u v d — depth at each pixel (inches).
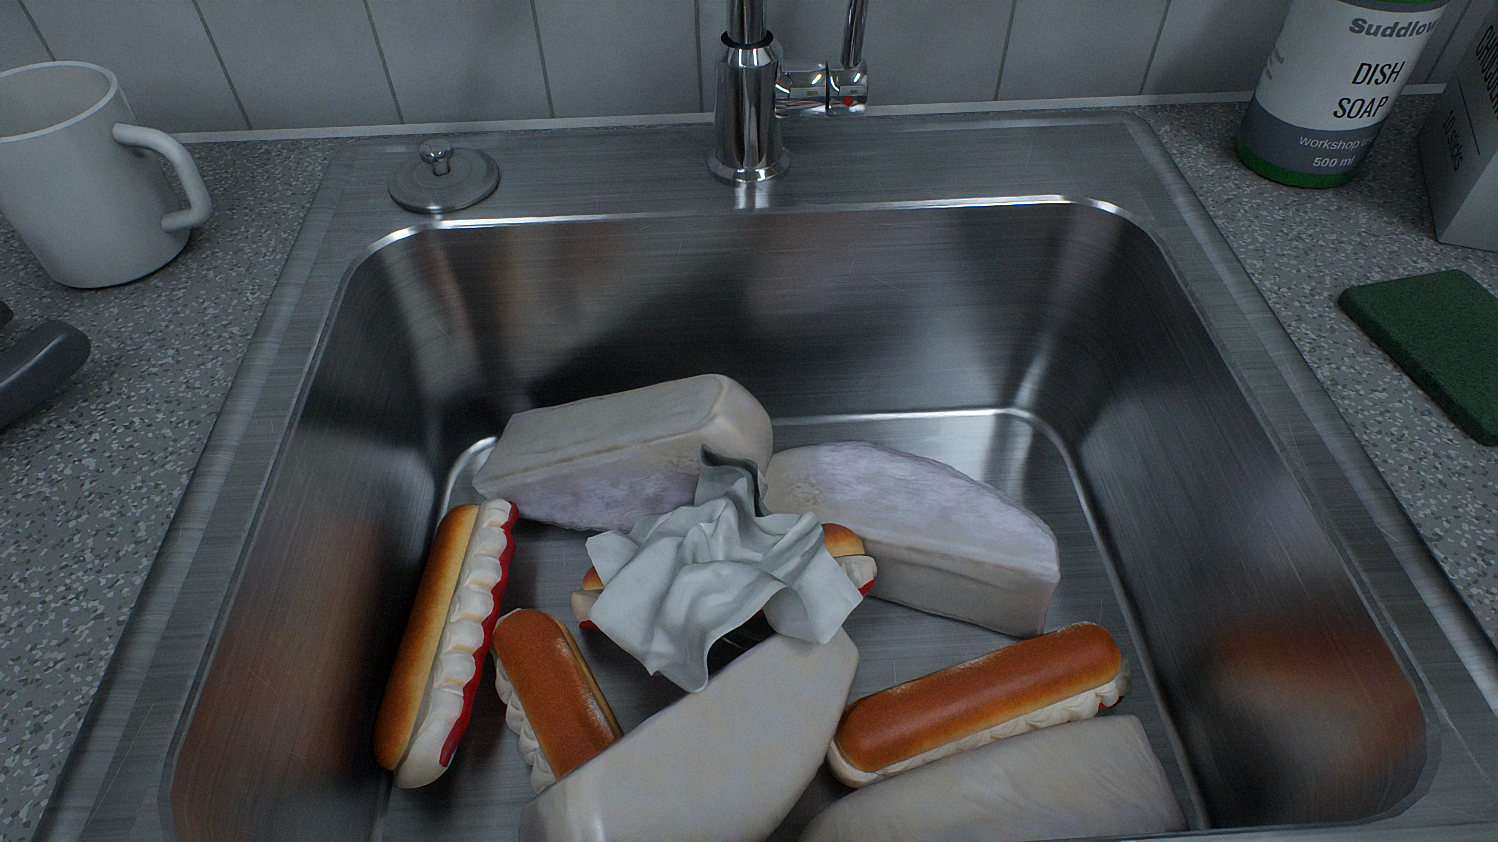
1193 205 22.11
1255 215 22.09
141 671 14.32
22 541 16.12
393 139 24.44
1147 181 22.91
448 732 19.31
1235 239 21.47
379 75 23.85
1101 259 23.09
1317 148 21.94
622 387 25.82
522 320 24.08
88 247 19.76
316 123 24.71
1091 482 24.79
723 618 17.25
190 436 17.72
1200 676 19.72
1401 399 18.04
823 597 18.82
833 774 19.36
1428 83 25.73
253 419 17.87
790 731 17.78
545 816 15.18
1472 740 13.40
